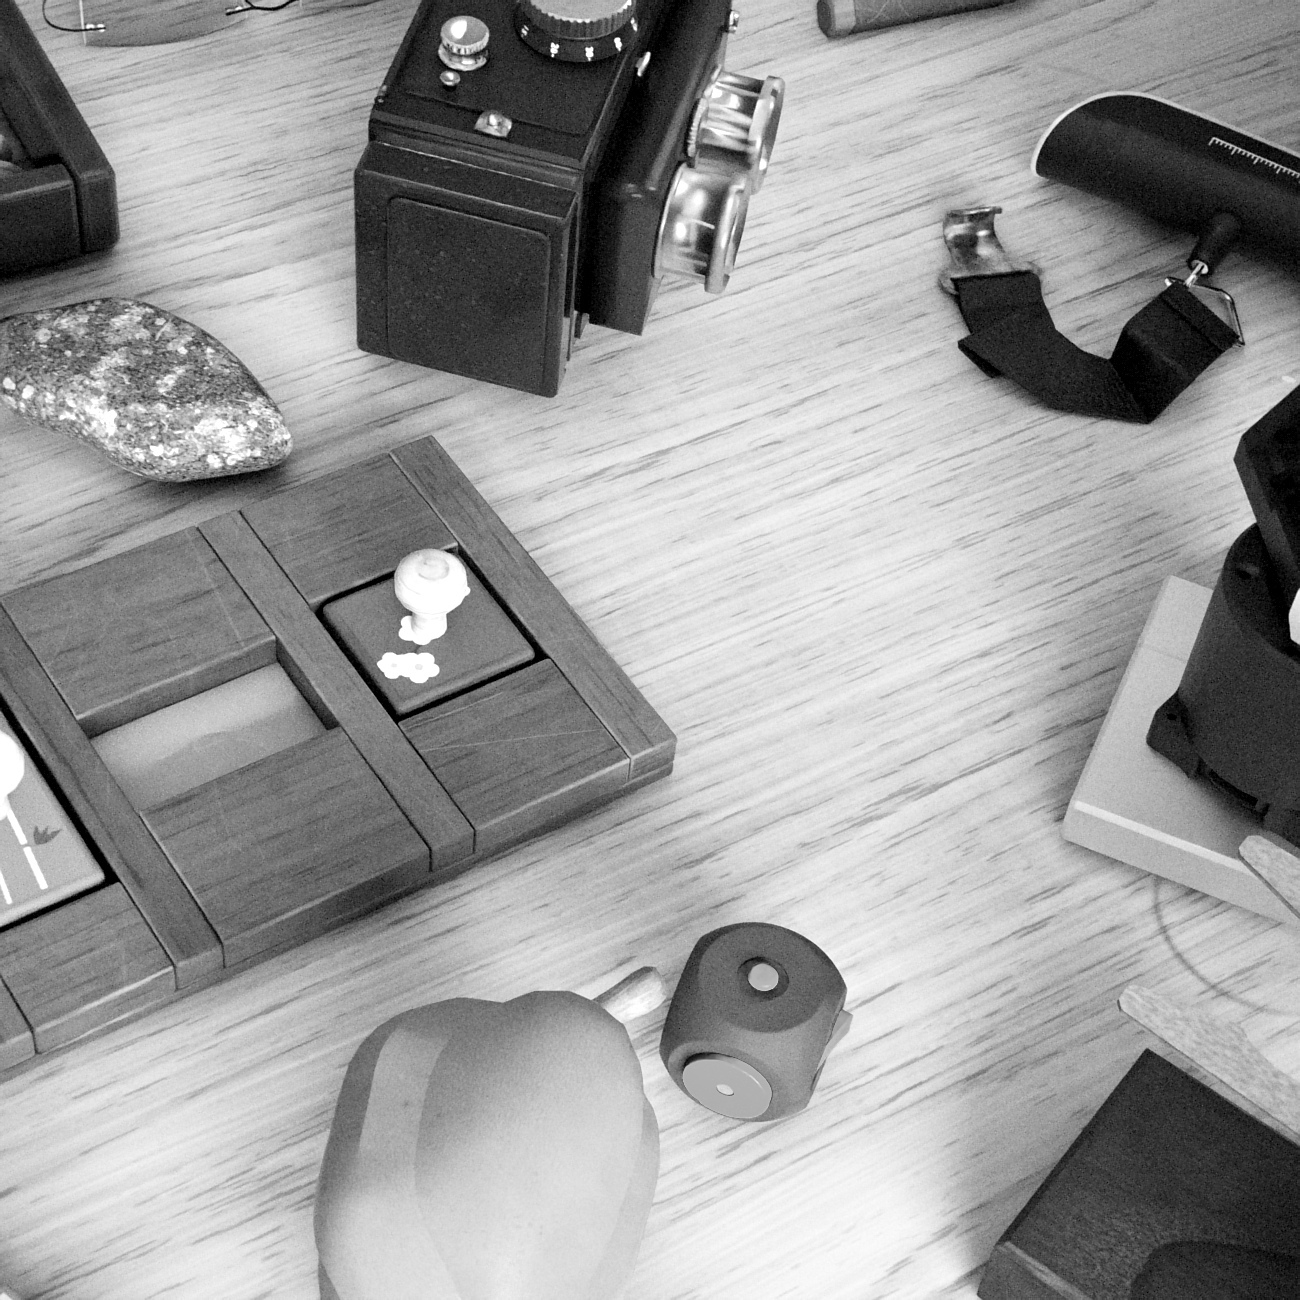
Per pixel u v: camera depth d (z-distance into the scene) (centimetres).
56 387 76.1
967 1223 64.3
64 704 70.0
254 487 77.5
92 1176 63.2
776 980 63.4
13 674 70.5
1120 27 94.8
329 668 71.5
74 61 88.9
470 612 72.9
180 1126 64.2
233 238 84.1
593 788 70.3
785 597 76.5
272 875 67.1
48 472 77.2
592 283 79.0
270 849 67.6
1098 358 83.6
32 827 67.2
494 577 74.0
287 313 82.2
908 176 88.7
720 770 72.3
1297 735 67.4
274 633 72.2
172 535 74.0
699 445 80.1
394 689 71.0
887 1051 67.2
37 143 83.4
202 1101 64.7
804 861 70.7
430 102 75.8
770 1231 63.7
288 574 73.5
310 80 89.3
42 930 65.5
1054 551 78.5
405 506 75.4
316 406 79.8
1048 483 80.3
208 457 76.0
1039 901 70.5
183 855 67.3
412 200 74.6
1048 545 78.6
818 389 82.0
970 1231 64.2
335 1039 66.1
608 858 70.2
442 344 78.8
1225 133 86.3
